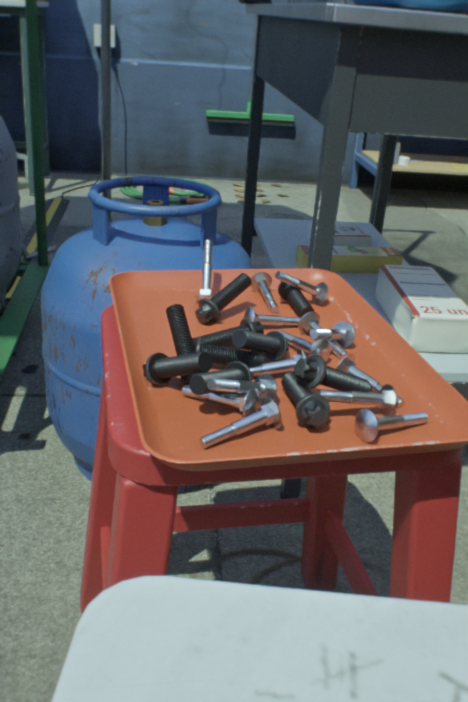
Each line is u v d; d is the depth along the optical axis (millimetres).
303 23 1088
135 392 531
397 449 491
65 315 1018
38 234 1640
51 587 965
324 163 920
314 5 876
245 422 508
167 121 3157
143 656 339
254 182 1748
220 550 1061
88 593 902
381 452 492
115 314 657
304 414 520
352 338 654
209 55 3053
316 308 746
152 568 538
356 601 380
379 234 1752
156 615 362
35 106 1511
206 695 321
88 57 3013
